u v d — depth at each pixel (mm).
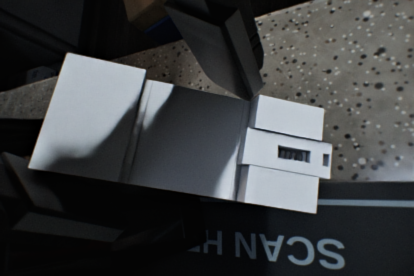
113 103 81
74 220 69
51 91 239
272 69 146
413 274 99
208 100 94
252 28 80
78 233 73
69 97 79
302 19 144
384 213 107
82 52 1777
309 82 135
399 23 122
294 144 89
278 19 151
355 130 120
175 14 77
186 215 129
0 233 56
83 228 73
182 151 89
